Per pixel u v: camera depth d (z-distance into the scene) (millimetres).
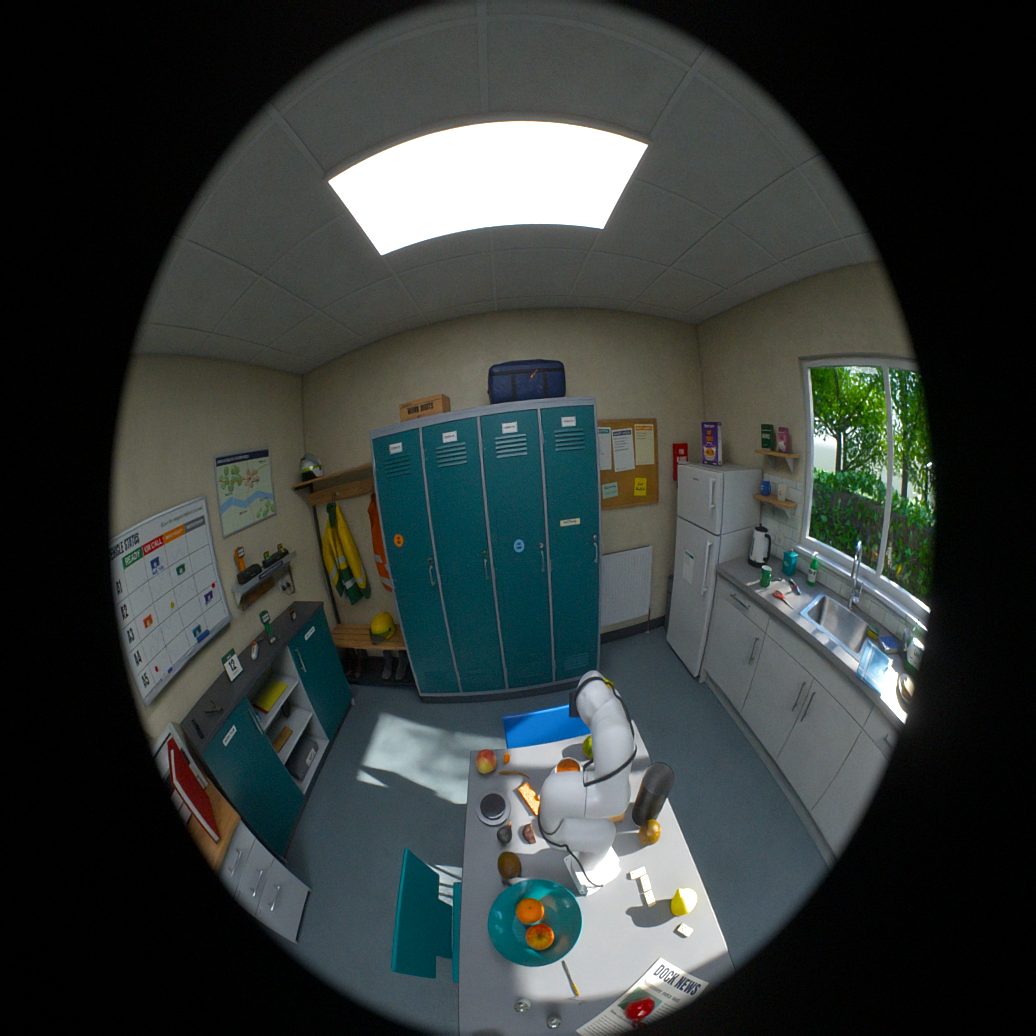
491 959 225
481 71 217
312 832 763
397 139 369
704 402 2211
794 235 420
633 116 340
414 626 1890
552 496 1784
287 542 1733
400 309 1581
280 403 1609
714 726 1372
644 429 2226
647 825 492
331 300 1121
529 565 1858
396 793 1264
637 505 2342
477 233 1025
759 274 916
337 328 1463
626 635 2595
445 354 2019
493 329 2009
